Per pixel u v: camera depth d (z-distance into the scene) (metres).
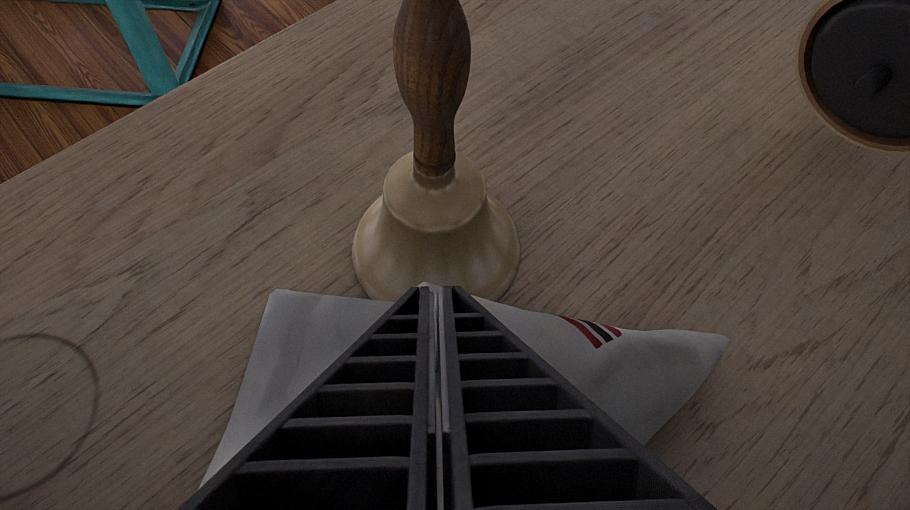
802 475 0.282
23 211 0.341
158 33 1.645
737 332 0.314
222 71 0.391
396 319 0.134
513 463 0.081
